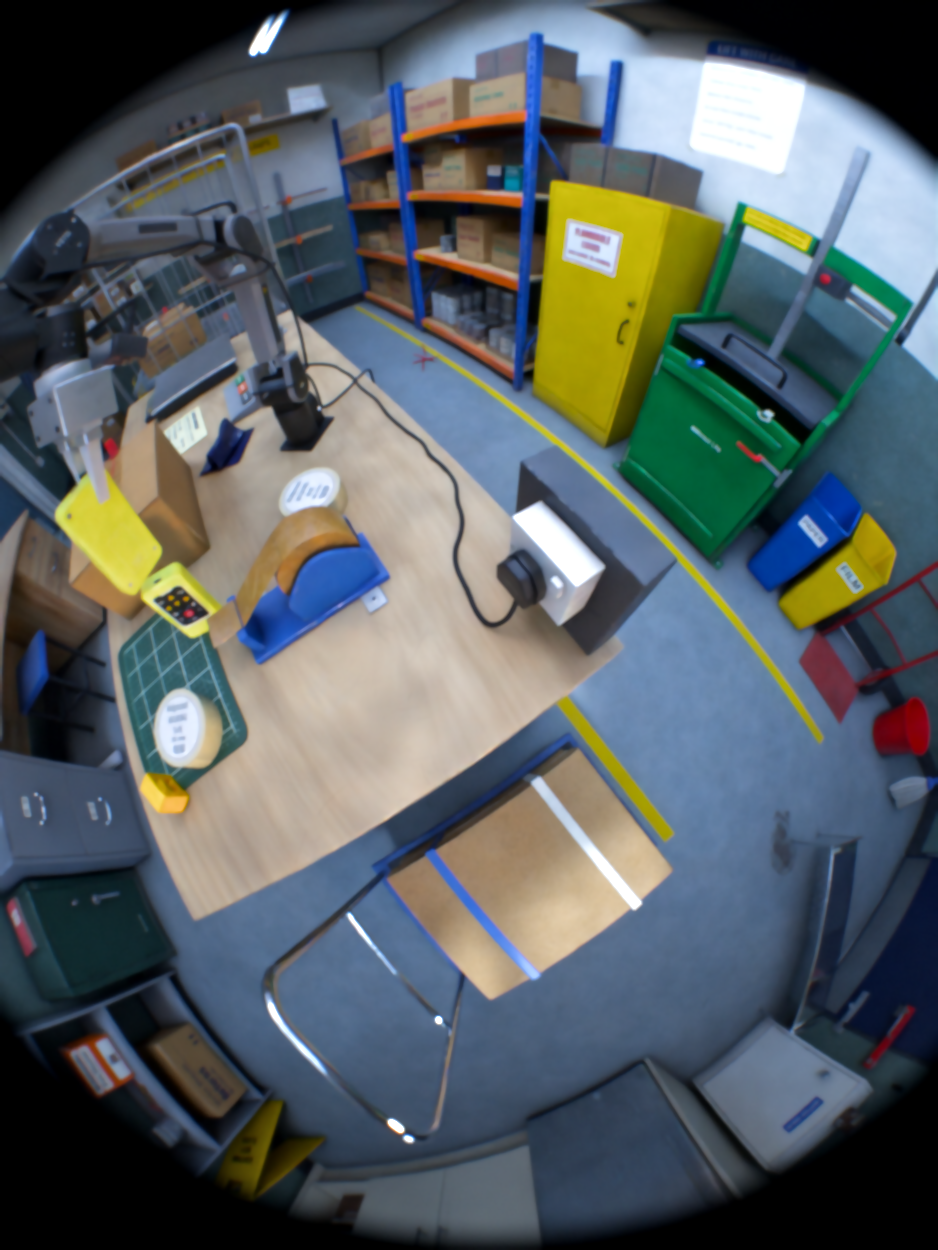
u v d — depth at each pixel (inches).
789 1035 18.73
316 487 19.77
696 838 41.59
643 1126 12.37
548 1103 22.50
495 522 20.46
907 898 25.15
